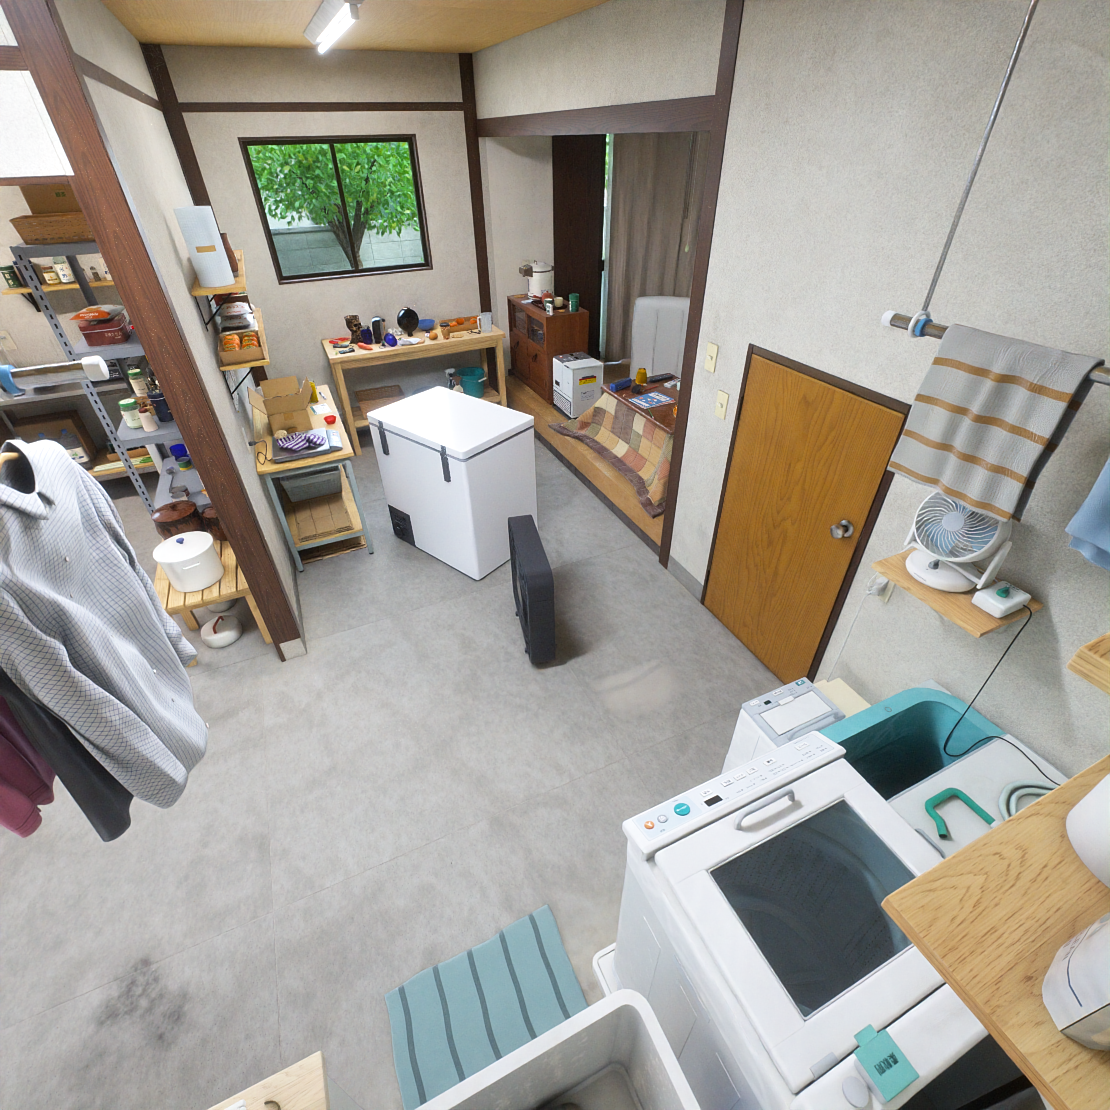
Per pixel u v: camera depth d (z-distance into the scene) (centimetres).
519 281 499.5
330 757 240.3
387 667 280.8
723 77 207.1
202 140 366.5
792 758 132.7
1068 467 142.7
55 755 96.3
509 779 230.5
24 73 149.5
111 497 422.0
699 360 262.1
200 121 361.4
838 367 195.7
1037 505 151.2
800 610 243.4
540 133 340.1
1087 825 52.2
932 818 149.7
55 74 151.5
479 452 293.2
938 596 159.2
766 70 191.0
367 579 337.4
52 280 362.9
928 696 183.9
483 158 437.5
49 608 87.4
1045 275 136.7
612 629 299.4
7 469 92.6
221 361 271.9
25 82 150.6
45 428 391.5
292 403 321.7
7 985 176.9
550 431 451.3
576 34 282.5
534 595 246.8
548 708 258.8
